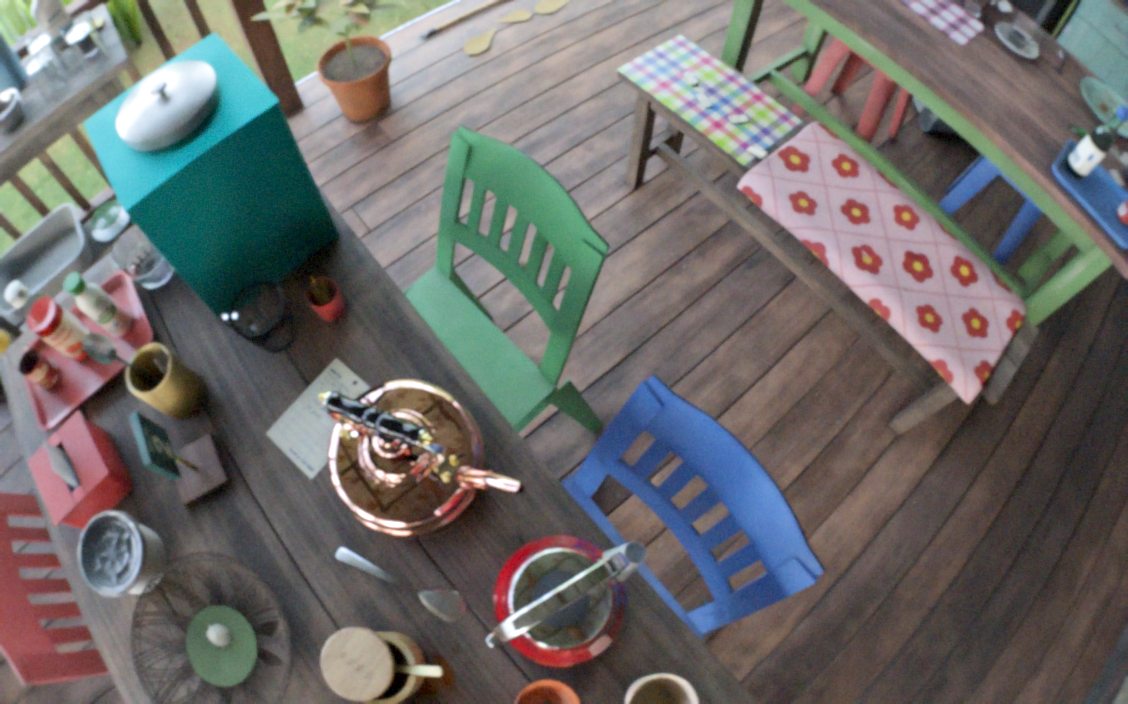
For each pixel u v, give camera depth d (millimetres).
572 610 592
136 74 1554
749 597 844
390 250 1832
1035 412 1630
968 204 1978
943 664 1323
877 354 1710
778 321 1750
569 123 2063
